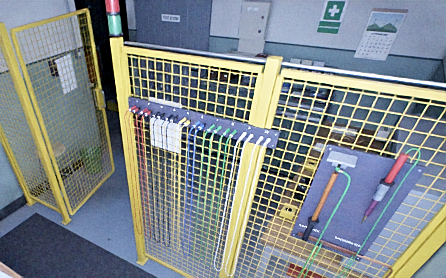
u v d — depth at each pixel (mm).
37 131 2429
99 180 3472
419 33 2554
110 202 3400
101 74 6688
